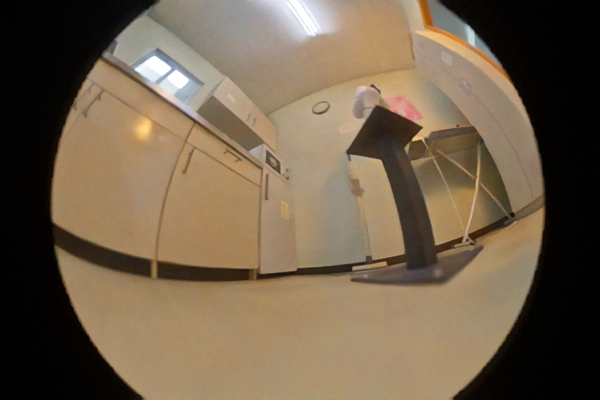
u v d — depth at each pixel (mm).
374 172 1225
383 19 661
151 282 297
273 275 1287
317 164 1539
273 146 1858
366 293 332
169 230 456
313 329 168
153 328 83
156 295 204
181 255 477
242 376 61
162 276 412
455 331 51
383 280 400
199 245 569
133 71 197
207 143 701
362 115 836
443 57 386
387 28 781
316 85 1894
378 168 1216
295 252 1310
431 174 954
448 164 876
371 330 133
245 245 825
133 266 307
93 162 155
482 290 75
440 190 884
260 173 1107
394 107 1283
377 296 281
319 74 1707
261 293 449
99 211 188
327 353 102
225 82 1166
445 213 821
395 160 560
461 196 761
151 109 378
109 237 215
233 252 735
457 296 112
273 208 1163
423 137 765
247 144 1706
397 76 1367
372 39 1031
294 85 1889
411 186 503
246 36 1036
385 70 1471
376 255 1025
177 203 511
